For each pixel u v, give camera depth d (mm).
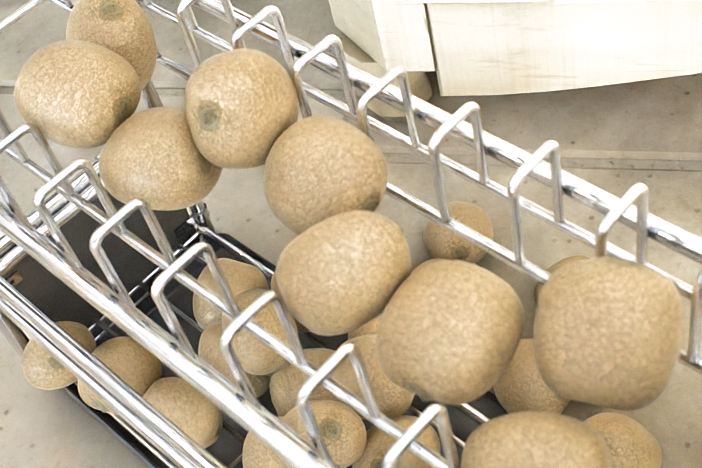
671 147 792
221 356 647
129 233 465
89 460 717
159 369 681
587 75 748
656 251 736
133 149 441
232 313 424
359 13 769
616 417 617
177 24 553
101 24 484
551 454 340
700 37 704
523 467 341
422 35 751
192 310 762
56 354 613
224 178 857
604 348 344
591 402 357
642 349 343
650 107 820
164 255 437
